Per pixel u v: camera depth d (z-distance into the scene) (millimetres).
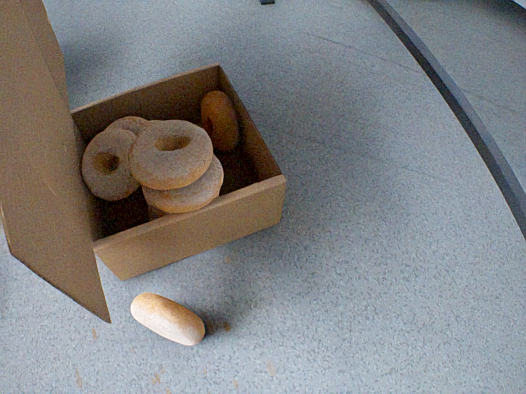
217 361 407
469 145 578
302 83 635
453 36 747
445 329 424
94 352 404
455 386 384
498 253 477
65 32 728
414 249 482
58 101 400
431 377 393
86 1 797
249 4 767
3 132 202
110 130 425
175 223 386
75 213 336
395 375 397
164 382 391
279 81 636
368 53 688
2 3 235
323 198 520
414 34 506
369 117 599
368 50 693
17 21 279
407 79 654
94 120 484
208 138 371
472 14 816
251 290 453
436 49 713
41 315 422
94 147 420
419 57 490
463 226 500
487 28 787
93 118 481
